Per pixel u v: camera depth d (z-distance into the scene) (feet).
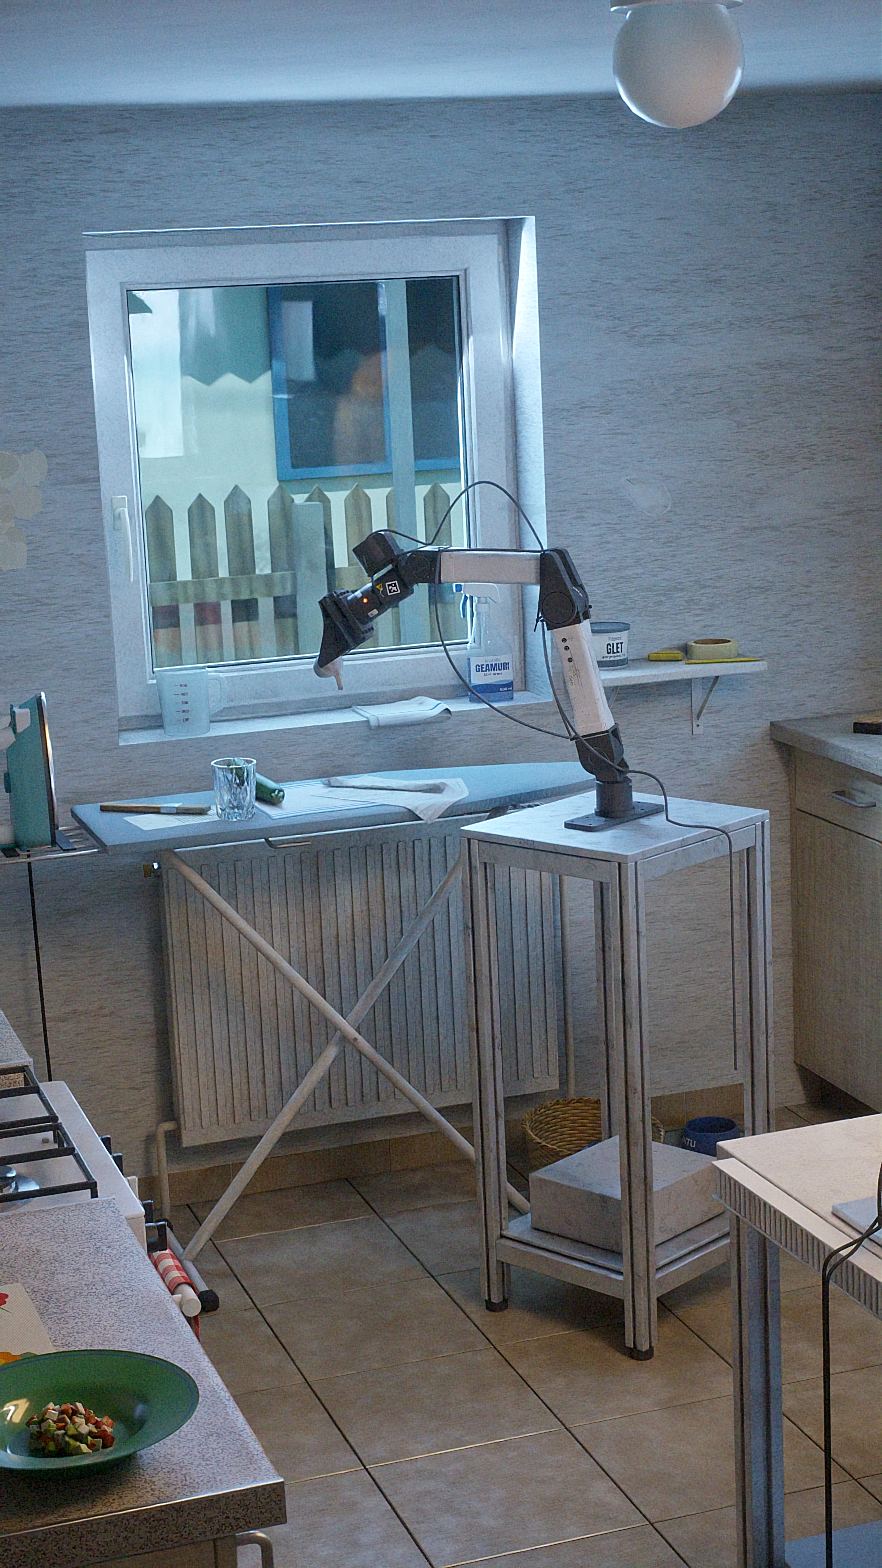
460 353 16.351
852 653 17.084
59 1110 9.732
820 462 16.752
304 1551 11.626
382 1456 12.542
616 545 16.370
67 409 15.040
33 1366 6.897
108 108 14.700
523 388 16.314
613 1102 14.849
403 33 11.216
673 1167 14.126
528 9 10.475
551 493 16.157
